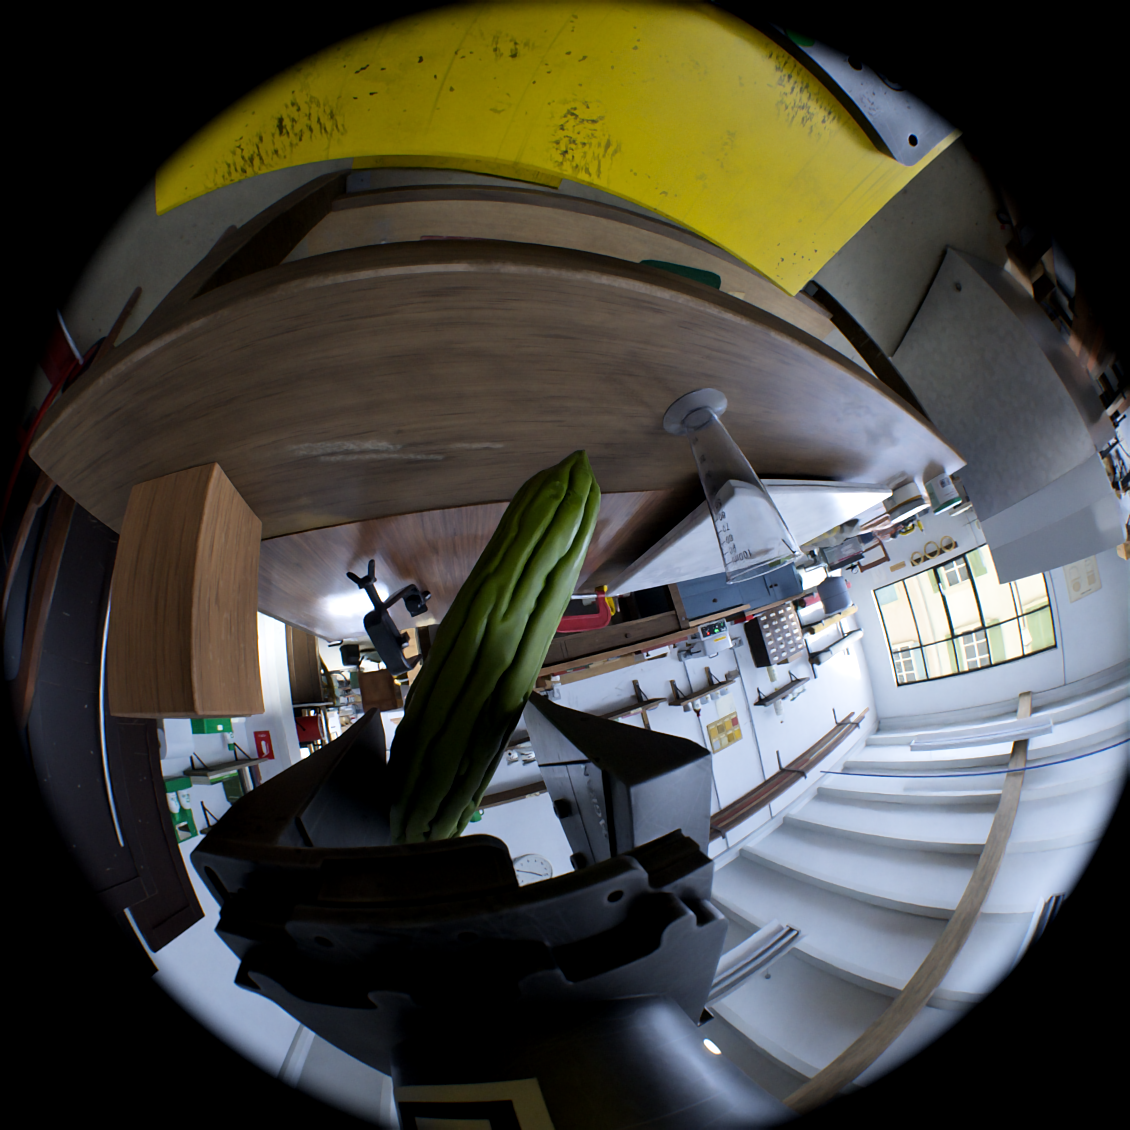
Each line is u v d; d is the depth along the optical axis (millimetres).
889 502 581
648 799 55
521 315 123
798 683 2698
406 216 328
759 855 1945
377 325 104
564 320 131
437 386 148
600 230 452
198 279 85
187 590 97
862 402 229
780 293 622
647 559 448
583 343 147
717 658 2702
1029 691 1216
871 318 812
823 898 1219
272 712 1601
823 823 1946
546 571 99
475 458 215
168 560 94
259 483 154
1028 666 1278
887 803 1769
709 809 60
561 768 84
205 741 1049
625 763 61
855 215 53
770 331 151
